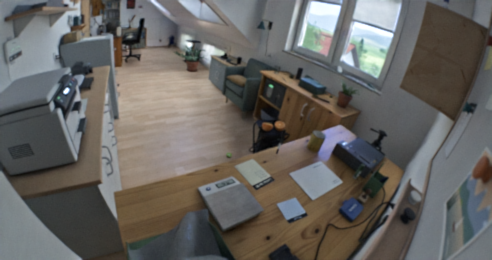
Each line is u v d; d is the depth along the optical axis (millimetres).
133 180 1459
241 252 488
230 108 2884
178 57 5183
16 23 492
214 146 2055
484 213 62
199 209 592
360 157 872
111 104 2003
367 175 870
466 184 125
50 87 490
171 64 4474
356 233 570
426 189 293
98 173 611
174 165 1712
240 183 675
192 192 646
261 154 896
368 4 1434
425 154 678
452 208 129
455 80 343
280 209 641
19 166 440
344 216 635
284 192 715
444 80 377
